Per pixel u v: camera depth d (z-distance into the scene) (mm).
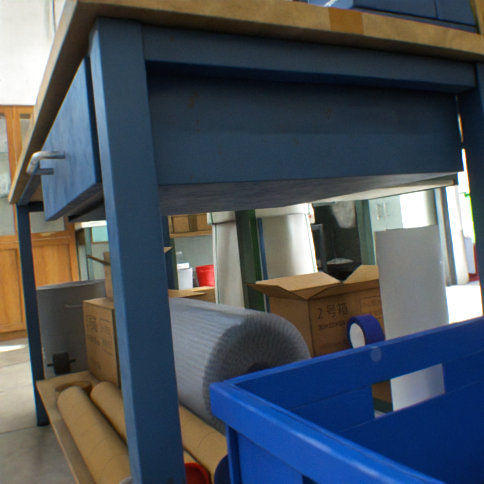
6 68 4021
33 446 1491
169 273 1913
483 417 532
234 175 518
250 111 532
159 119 484
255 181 530
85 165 494
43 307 1853
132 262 418
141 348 416
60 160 644
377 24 539
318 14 502
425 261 648
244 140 526
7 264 3599
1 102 3988
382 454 463
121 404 1082
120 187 417
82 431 967
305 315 1398
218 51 475
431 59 611
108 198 433
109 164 419
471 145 665
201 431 880
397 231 655
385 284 676
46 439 1544
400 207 3952
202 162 502
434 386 643
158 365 422
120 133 421
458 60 639
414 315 648
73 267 3799
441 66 619
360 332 1413
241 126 526
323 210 4695
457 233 4064
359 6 564
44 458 1391
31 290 1687
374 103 614
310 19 497
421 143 647
